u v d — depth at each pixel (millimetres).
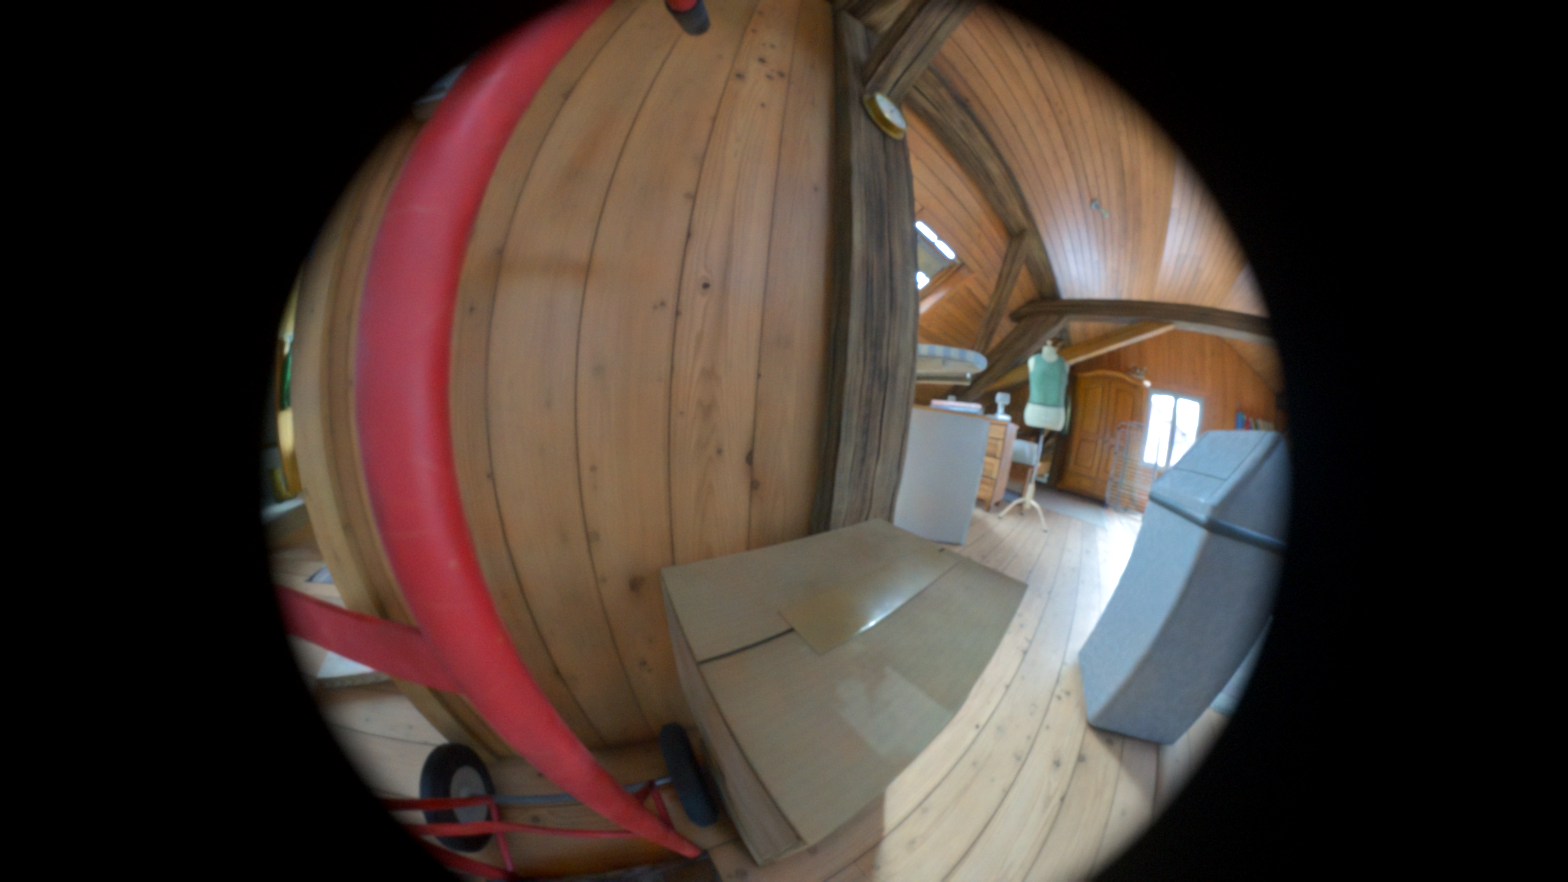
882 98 223
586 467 265
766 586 215
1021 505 2293
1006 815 170
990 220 1040
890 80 196
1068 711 336
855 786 68
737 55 143
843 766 78
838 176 304
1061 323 1575
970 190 867
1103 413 2342
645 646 348
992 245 1233
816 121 257
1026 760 269
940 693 110
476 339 166
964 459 1348
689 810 201
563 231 180
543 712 54
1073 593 833
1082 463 2710
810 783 70
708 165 225
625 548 307
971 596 196
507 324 182
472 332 161
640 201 208
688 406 310
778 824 62
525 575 244
